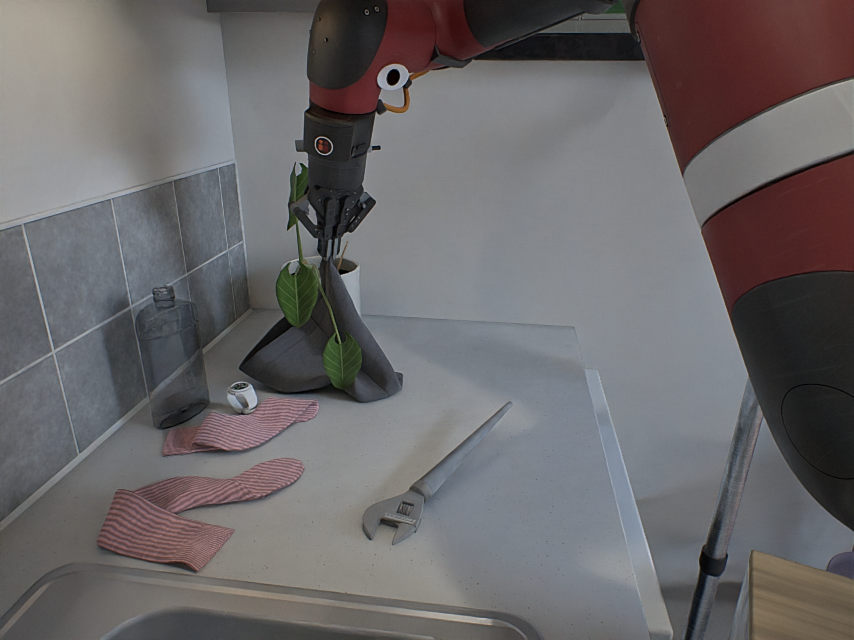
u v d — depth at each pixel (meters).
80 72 0.718
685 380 1.169
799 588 0.581
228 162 1.089
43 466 0.684
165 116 0.899
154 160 0.877
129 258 0.819
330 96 0.698
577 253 1.108
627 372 1.180
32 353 0.659
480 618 0.522
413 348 1.056
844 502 0.263
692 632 1.022
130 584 0.556
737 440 0.891
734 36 0.274
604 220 1.079
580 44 0.950
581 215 1.082
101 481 0.701
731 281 0.290
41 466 0.681
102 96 0.758
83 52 0.721
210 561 0.585
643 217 1.068
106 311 0.778
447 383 0.934
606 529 0.631
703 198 0.298
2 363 0.619
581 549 0.604
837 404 0.250
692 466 1.235
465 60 0.755
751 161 0.269
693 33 0.289
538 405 0.872
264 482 0.692
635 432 1.225
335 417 0.838
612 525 0.637
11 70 0.619
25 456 0.657
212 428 0.769
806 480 0.281
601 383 1.196
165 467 0.727
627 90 0.997
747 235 0.274
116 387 0.807
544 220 1.094
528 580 0.566
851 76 0.252
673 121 0.312
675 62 0.301
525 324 1.164
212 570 0.575
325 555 0.594
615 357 1.172
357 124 0.716
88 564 0.577
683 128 0.303
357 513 0.652
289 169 1.126
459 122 1.053
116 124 0.788
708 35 0.283
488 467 0.731
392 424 0.822
